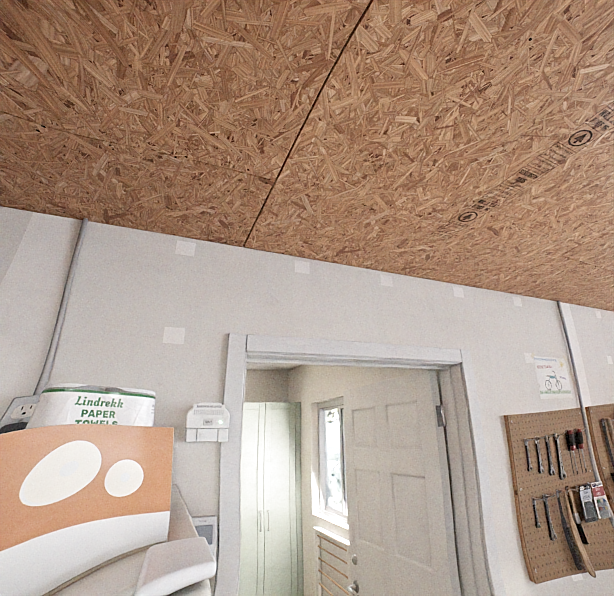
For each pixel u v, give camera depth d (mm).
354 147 882
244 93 723
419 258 1482
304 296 1367
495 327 1788
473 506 1391
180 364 1090
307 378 3470
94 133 776
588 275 1749
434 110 788
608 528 1614
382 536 1813
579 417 1807
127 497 410
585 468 1665
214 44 615
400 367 1526
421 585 1492
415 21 598
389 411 1926
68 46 606
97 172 899
